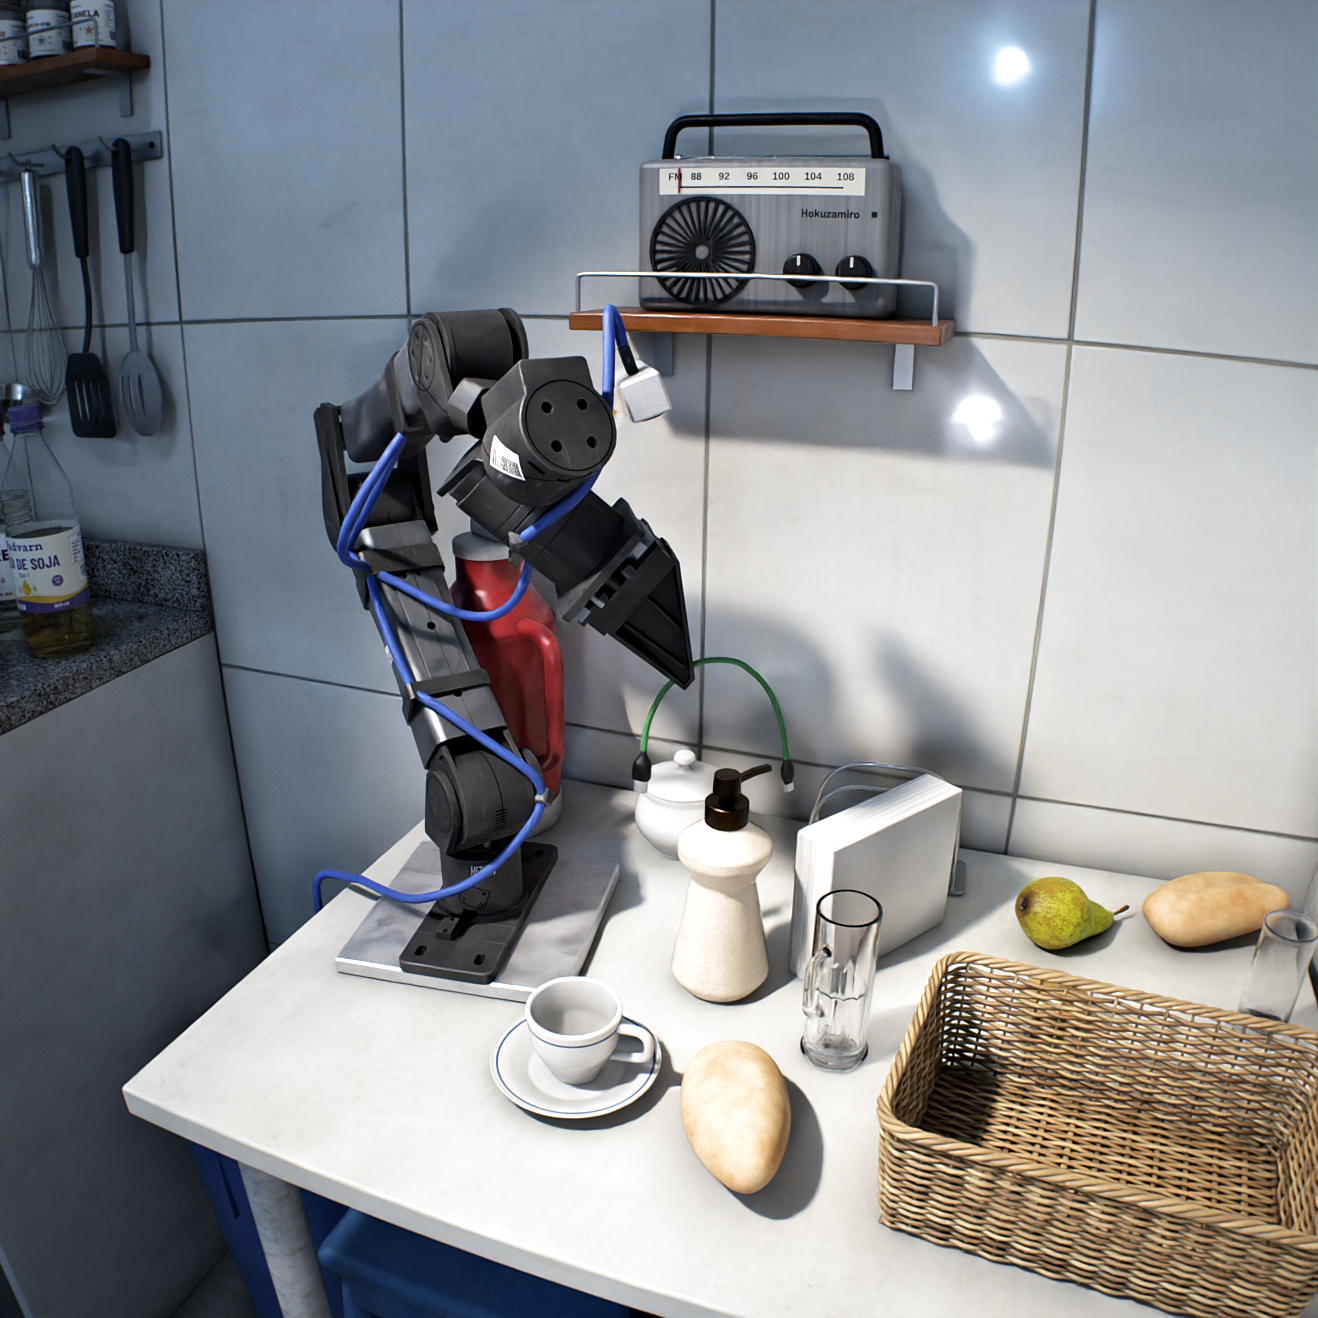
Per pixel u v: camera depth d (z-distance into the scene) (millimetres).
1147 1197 480
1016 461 856
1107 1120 642
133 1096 663
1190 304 764
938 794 815
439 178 943
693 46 826
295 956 815
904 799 808
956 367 847
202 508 1175
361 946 808
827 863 747
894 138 800
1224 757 871
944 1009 681
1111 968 800
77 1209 1083
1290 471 778
